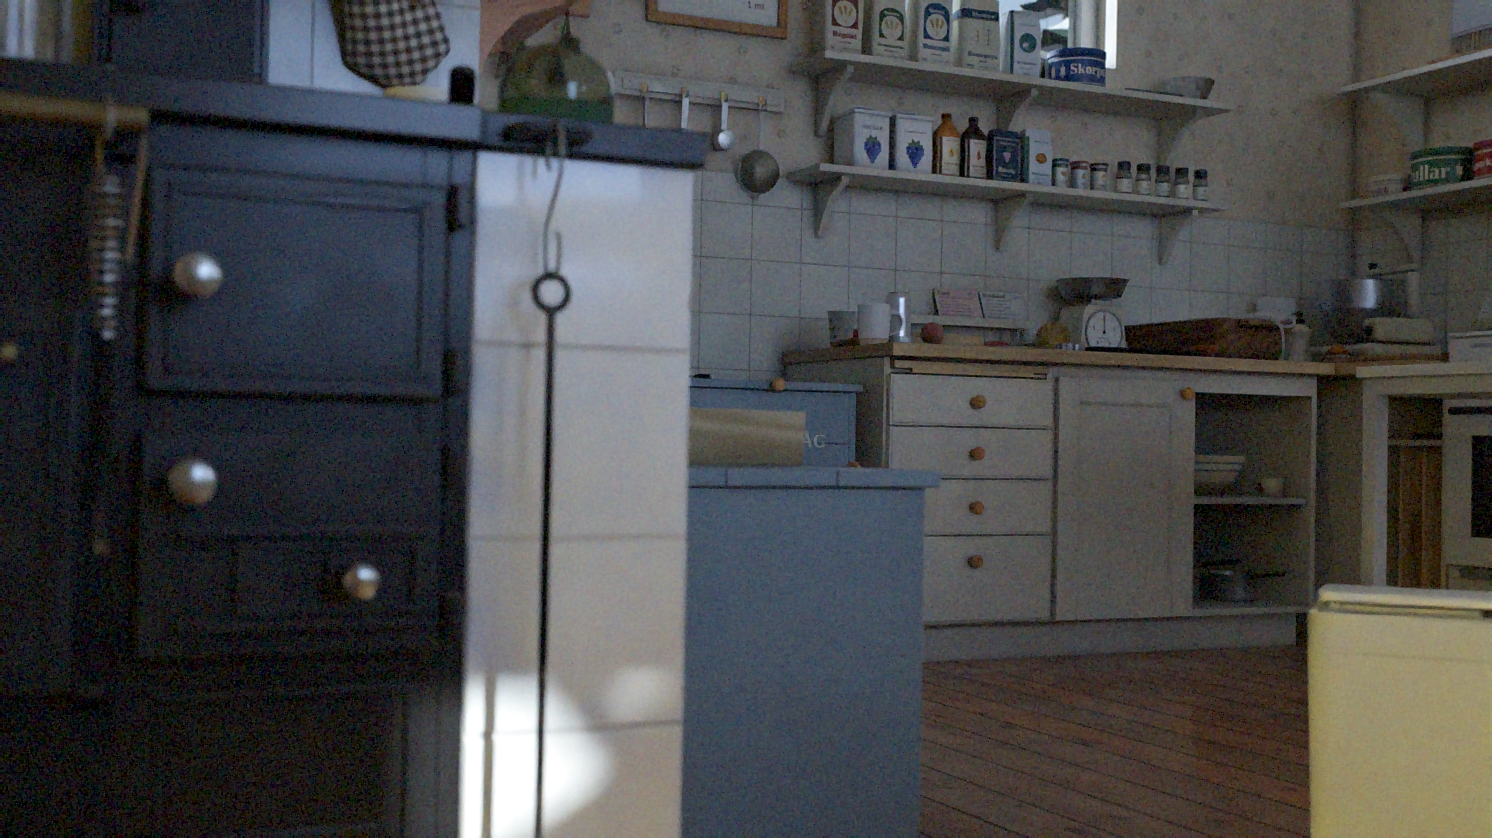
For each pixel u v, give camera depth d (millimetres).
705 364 4425
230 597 1197
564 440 1329
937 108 4748
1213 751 2979
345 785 1253
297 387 1218
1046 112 4908
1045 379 4220
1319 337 5343
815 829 1892
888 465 4001
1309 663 1814
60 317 1150
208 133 1214
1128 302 5020
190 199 1187
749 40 4496
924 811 2448
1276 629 4622
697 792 1830
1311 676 1809
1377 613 1813
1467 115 5008
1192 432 4413
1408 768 1757
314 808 1243
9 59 1135
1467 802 1734
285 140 1237
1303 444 4617
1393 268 4895
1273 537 4717
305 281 1221
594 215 1340
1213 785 2677
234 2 1755
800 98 4561
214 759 1212
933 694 3600
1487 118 4940
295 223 1218
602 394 1343
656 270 1363
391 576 1247
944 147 4594
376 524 1242
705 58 4441
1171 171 5104
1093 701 3542
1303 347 4935
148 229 1176
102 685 1163
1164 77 5095
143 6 1687
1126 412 4305
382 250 1246
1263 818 2443
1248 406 4824
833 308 4591
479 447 1299
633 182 1355
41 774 1163
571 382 1332
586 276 1337
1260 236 5242
